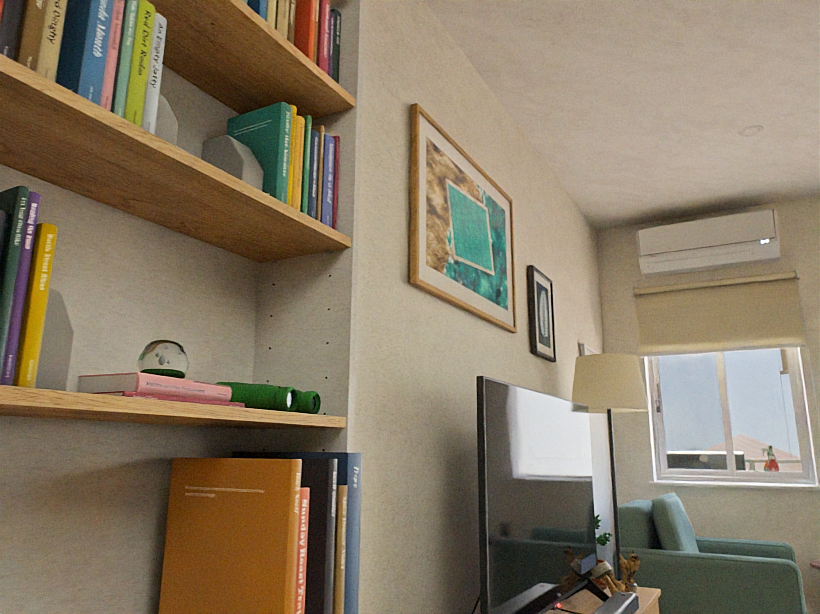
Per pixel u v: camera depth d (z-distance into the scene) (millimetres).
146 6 847
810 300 3801
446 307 2142
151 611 979
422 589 1798
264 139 1090
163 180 893
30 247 670
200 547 921
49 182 903
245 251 1206
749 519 3722
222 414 852
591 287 4194
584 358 3163
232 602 873
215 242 1156
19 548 818
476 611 2099
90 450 918
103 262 969
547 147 3313
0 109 710
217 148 1063
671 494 3578
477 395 1757
